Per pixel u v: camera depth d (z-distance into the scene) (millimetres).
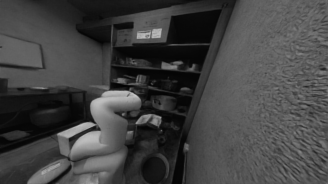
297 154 100
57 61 1387
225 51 548
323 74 100
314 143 91
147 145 637
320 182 80
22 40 1067
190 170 499
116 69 1442
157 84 1161
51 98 1444
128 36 1124
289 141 111
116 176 310
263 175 128
